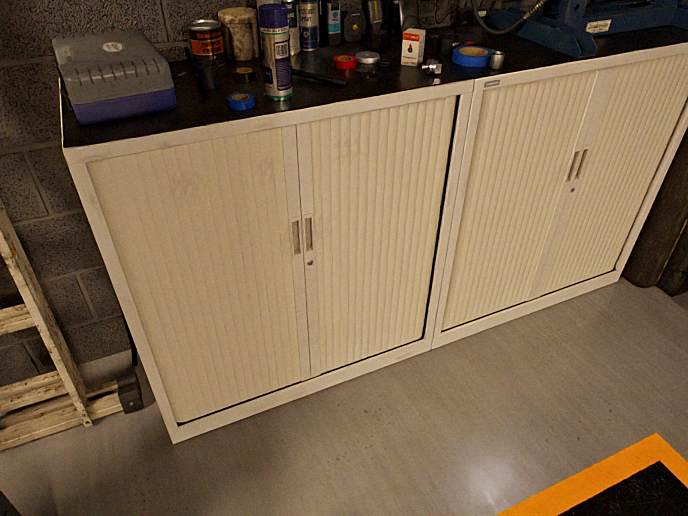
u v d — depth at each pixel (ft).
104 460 5.403
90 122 3.602
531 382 6.202
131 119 3.710
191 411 5.423
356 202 4.705
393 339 6.197
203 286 4.532
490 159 5.105
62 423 5.559
